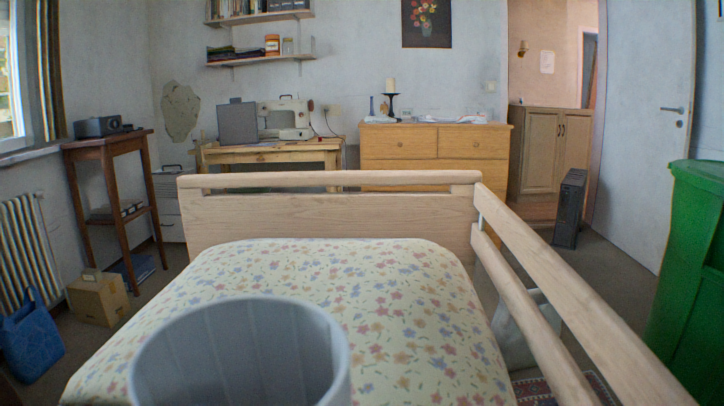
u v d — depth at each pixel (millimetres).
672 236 922
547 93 4227
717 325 713
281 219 1148
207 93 2544
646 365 293
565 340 1406
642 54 1846
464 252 1149
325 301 704
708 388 718
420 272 786
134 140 1833
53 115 1475
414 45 2370
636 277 1841
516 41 4067
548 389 1137
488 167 2136
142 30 2331
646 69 1830
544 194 3377
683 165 908
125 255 1748
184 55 2463
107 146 1587
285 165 2678
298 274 828
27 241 1306
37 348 1111
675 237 899
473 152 2115
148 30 2409
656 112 1787
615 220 2300
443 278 790
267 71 2482
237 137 2226
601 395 1053
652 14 1669
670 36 1550
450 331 599
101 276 1567
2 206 1160
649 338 1013
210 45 2437
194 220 1167
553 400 1085
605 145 2411
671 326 887
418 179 1083
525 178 3295
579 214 2350
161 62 2483
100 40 1884
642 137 1953
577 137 3217
